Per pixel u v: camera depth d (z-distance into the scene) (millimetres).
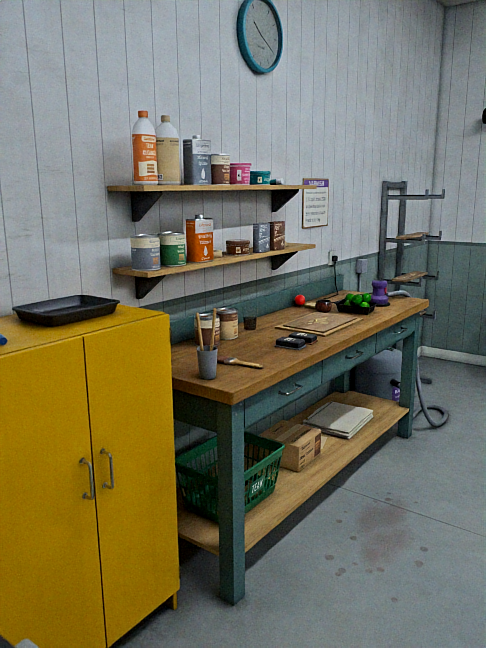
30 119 1752
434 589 2148
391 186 4010
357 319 2765
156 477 1844
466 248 4714
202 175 2163
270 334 2535
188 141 2109
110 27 1945
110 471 1626
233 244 2439
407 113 4142
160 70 2155
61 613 1596
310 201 3174
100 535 1677
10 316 1758
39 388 1437
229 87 2493
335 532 2507
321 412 3218
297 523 2576
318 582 2190
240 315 2748
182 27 2217
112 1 1937
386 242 4149
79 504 1595
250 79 2604
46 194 1832
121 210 2093
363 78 3508
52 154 1830
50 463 1496
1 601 1431
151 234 2066
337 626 1970
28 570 1485
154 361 1763
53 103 1808
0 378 1346
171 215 2308
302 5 2864
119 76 2003
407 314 3031
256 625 1978
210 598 2109
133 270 2026
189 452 2374
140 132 1893
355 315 2897
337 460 2747
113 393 1643
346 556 2343
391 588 2155
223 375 1986
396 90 3930
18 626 1483
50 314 1764
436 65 4484
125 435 1705
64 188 1883
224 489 1981
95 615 1705
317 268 3359
